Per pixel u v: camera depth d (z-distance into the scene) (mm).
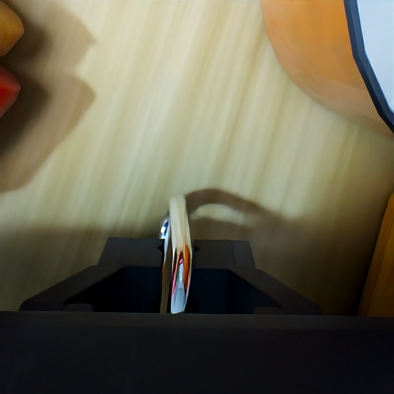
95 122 157
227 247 129
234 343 79
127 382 70
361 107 111
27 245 153
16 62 153
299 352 78
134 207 159
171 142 161
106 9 158
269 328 83
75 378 70
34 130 154
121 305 117
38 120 154
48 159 154
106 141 158
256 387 70
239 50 166
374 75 90
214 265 120
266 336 81
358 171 173
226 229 164
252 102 166
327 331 83
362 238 173
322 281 170
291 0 131
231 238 165
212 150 164
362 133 173
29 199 153
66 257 155
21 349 75
